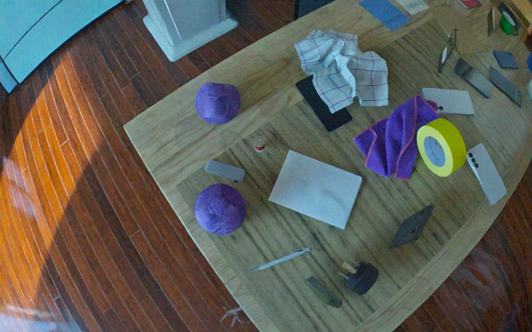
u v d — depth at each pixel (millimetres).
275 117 850
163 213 1534
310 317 691
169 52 1797
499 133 833
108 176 1598
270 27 1891
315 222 761
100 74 1812
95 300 1389
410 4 997
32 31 1549
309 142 826
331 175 786
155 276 1437
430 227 751
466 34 956
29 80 1843
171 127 847
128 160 1625
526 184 1547
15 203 1547
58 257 1454
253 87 882
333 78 886
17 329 1255
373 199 777
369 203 774
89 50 1884
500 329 1259
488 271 1399
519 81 907
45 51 1806
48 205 1546
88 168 1614
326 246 743
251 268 729
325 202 766
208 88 771
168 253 1472
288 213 769
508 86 882
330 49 895
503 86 881
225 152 820
